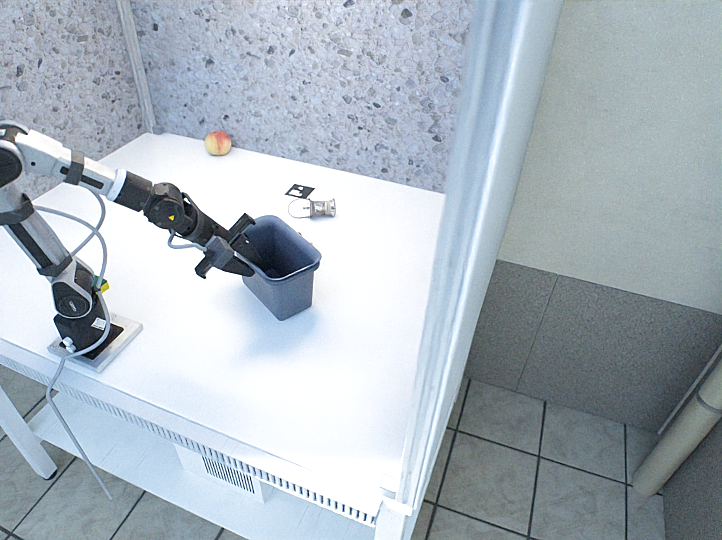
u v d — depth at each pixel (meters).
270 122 1.573
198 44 1.501
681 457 1.529
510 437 1.867
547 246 1.585
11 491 1.637
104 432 1.565
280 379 0.956
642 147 1.305
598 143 1.341
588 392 1.882
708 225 1.361
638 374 1.747
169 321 1.063
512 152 0.596
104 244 0.891
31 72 1.298
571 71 1.259
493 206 0.510
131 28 1.542
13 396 1.929
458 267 0.464
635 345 1.679
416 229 1.348
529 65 0.475
